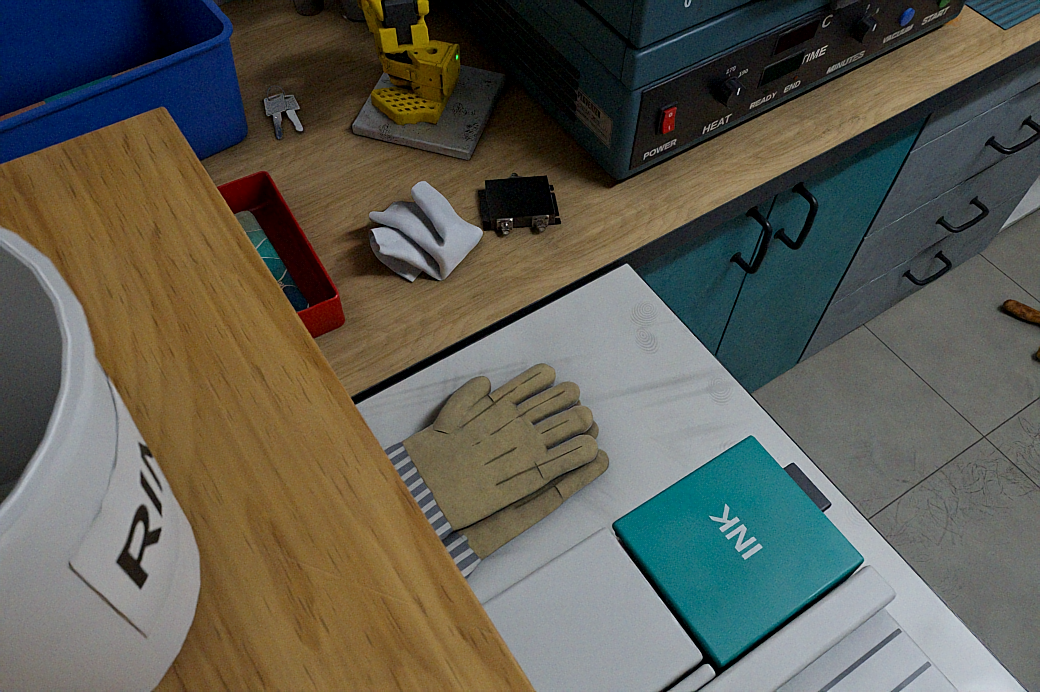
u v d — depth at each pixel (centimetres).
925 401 190.6
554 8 93.1
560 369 86.5
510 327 89.3
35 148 87.2
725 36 90.2
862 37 102.4
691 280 122.2
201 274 29.0
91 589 16.8
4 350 20.2
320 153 102.9
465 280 92.6
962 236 184.3
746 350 158.1
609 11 85.6
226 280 28.8
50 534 14.9
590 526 77.2
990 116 142.3
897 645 57.2
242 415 26.0
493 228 96.5
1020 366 196.3
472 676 21.9
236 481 24.8
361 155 102.9
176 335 27.6
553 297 92.5
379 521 24.2
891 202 145.2
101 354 27.1
